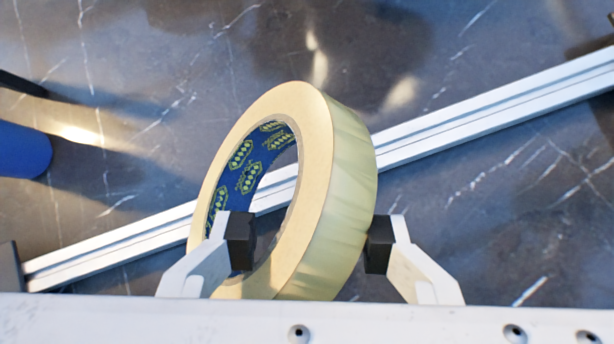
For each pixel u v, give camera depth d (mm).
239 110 373
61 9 421
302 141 157
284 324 103
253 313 105
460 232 327
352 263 142
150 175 380
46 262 354
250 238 144
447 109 311
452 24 349
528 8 340
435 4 354
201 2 394
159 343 99
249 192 223
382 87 353
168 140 381
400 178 340
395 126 317
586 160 318
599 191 313
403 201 338
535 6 339
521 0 342
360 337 100
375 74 355
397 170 342
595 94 312
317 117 155
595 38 328
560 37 332
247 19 383
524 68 334
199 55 387
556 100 298
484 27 344
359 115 353
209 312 106
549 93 300
